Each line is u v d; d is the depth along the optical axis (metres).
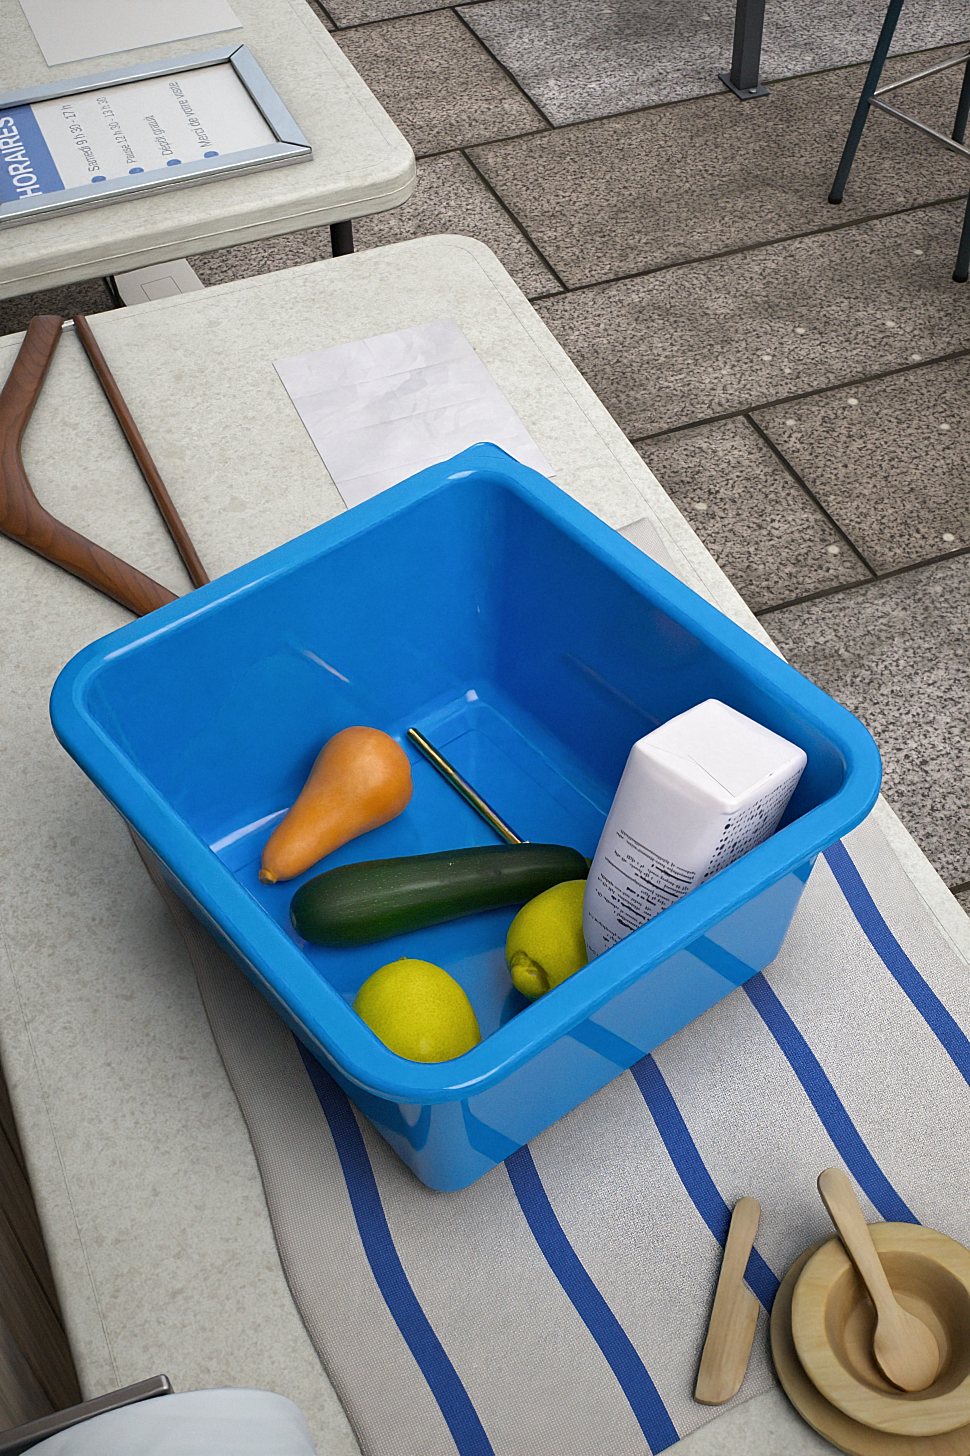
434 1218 0.973
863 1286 0.919
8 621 1.305
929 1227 0.962
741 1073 1.031
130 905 1.125
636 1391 0.904
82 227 1.672
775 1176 0.986
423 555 1.139
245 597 1.056
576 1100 0.995
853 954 1.086
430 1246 0.962
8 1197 1.155
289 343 1.535
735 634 1.017
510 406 1.466
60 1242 0.968
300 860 1.108
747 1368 0.911
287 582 1.072
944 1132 1.002
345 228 1.899
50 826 1.171
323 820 1.108
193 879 0.905
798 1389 0.890
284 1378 0.914
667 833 0.926
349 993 1.071
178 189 1.713
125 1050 1.052
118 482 1.412
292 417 1.464
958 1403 0.860
